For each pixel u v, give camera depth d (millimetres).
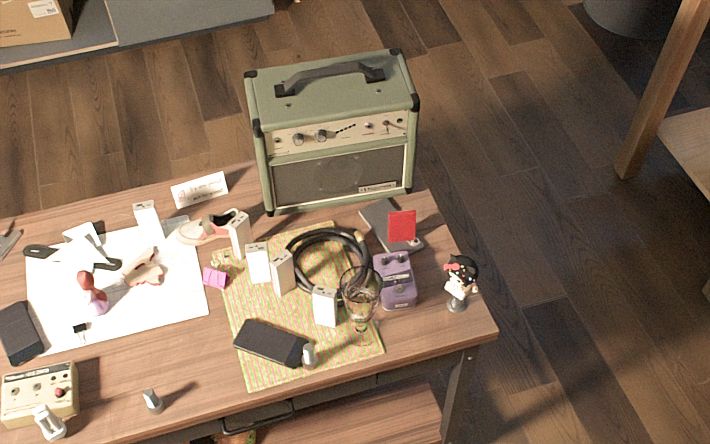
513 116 2909
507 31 3193
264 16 3295
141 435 1433
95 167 2859
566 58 3080
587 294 2439
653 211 2617
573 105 2927
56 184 2818
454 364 1636
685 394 2232
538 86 2996
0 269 1655
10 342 1532
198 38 3265
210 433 1564
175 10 3075
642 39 3119
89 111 3035
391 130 1550
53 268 1647
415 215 1566
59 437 1399
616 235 2567
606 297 2430
